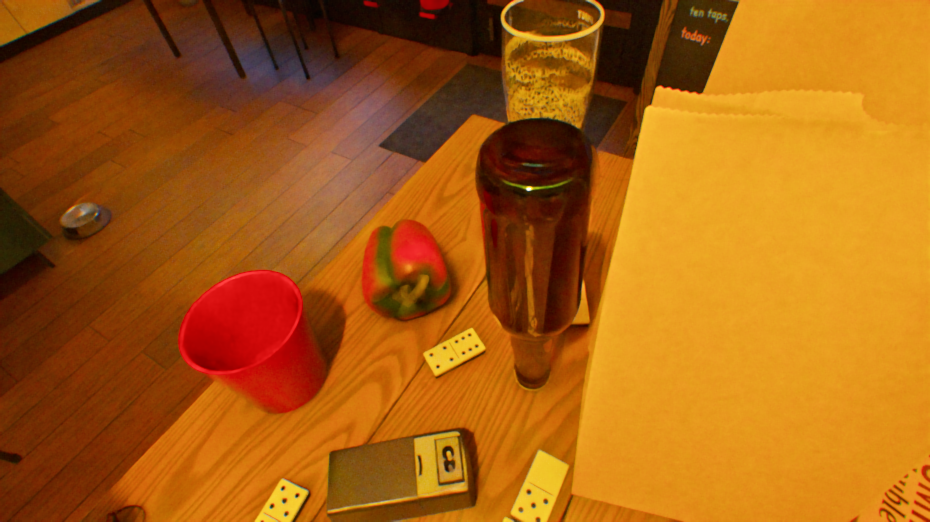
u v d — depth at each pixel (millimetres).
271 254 1872
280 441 380
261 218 2006
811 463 250
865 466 239
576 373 397
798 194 170
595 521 328
